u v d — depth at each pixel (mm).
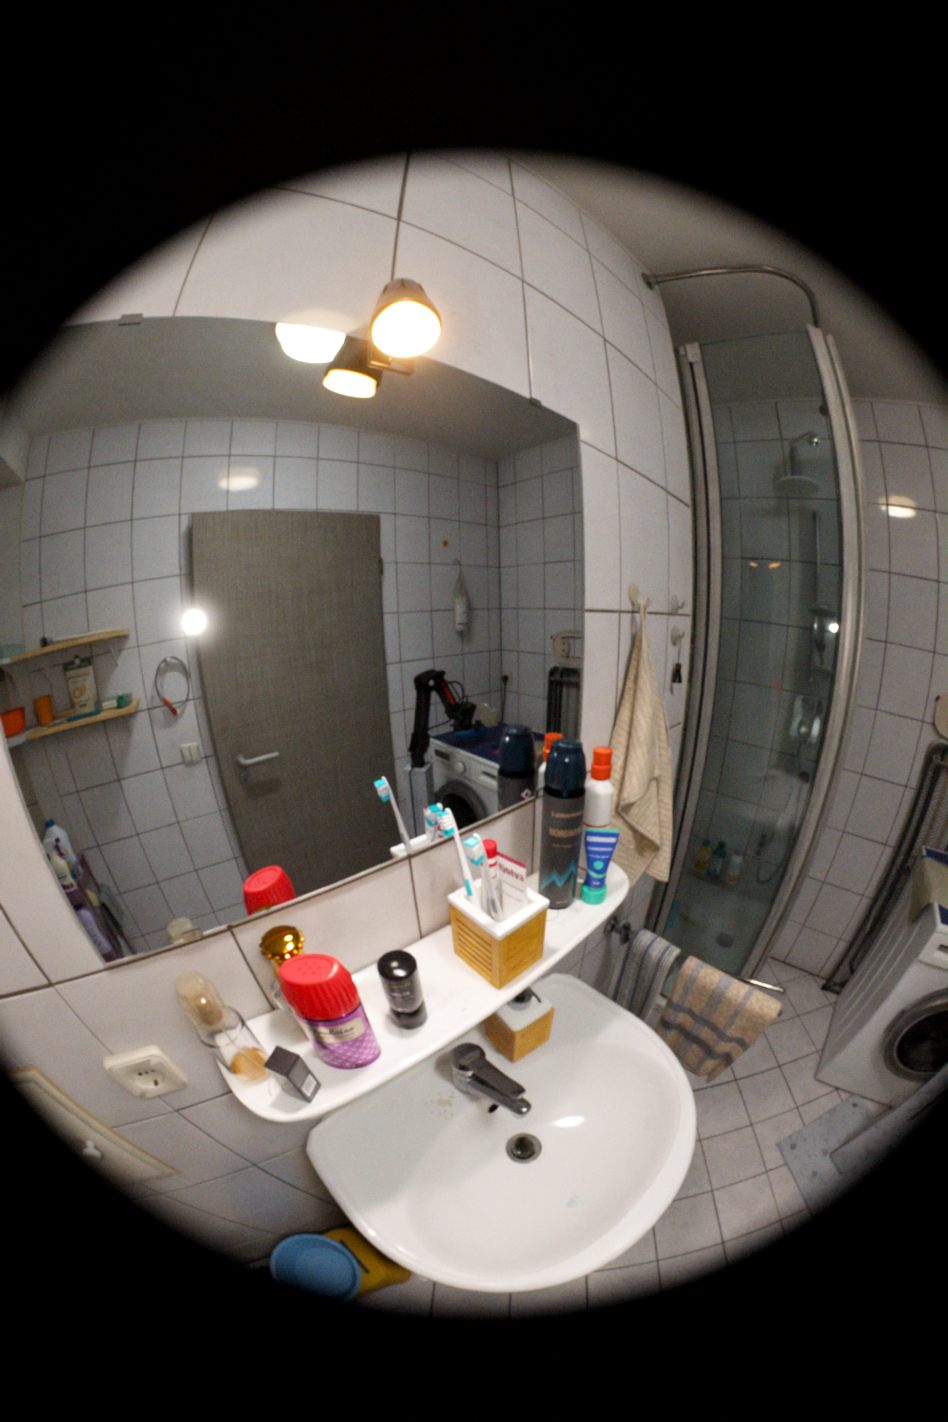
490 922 368
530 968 408
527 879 565
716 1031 619
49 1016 156
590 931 459
